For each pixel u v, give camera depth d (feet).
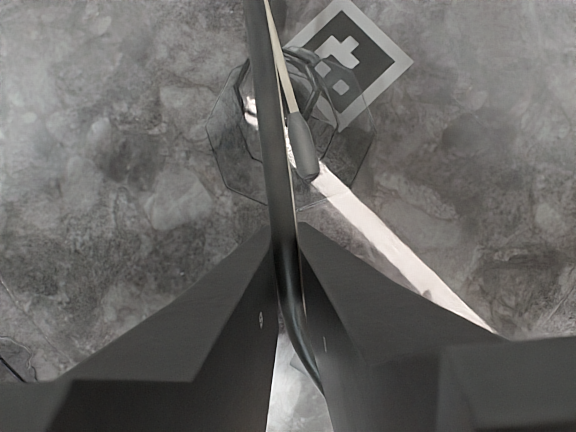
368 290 0.221
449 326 0.184
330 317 0.223
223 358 0.200
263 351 0.272
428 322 0.188
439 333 0.179
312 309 0.279
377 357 0.168
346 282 0.232
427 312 0.196
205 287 0.242
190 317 0.211
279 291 0.329
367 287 0.225
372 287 0.224
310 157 0.731
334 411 0.256
